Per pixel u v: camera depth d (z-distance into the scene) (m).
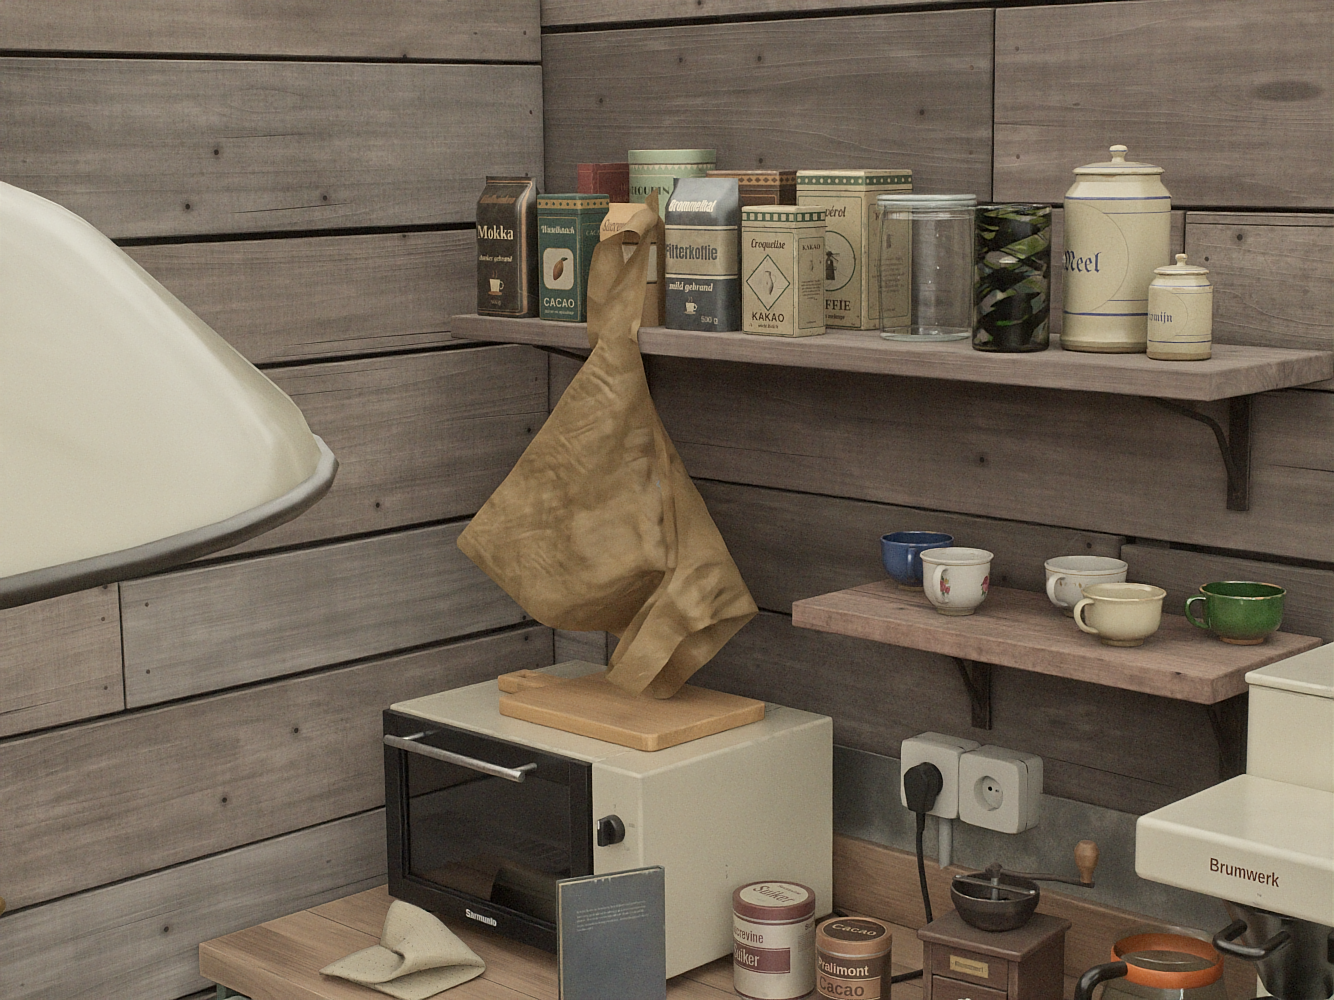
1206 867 1.814
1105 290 2.175
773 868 2.556
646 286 2.545
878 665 2.652
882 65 2.534
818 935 2.363
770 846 2.547
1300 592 2.252
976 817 2.514
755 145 2.682
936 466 2.554
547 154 2.936
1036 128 2.401
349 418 2.747
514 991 2.460
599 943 2.277
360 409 2.758
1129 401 2.364
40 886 2.500
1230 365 2.067
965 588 2.329
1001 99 2.427
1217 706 2.336
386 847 2.866
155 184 2.511
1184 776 2.375
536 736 2.533
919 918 2.627
